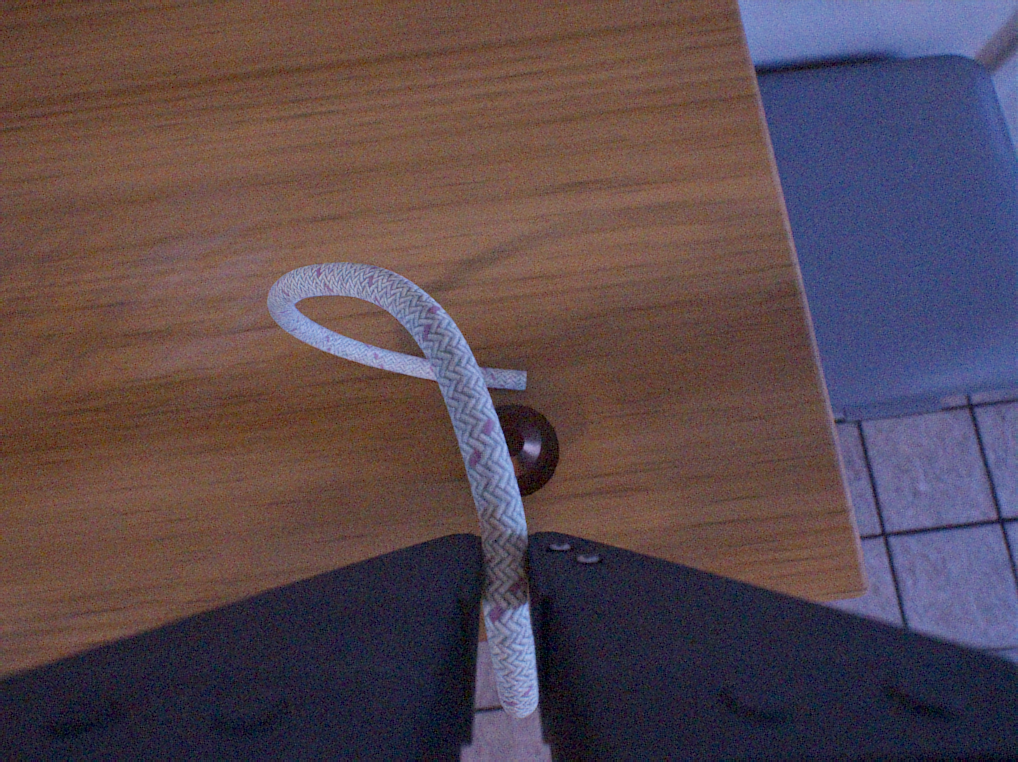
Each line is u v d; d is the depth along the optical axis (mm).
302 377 258
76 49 296
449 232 269
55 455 255
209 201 277
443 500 246
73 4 301
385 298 124
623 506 243
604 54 285
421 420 253
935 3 593
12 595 244
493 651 107
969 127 600
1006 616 1061
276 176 278
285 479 250
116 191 279
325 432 253
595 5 291
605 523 242
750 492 243
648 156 274
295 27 294
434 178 275
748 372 252
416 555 93
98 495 251
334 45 291
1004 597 1067
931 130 600
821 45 633
